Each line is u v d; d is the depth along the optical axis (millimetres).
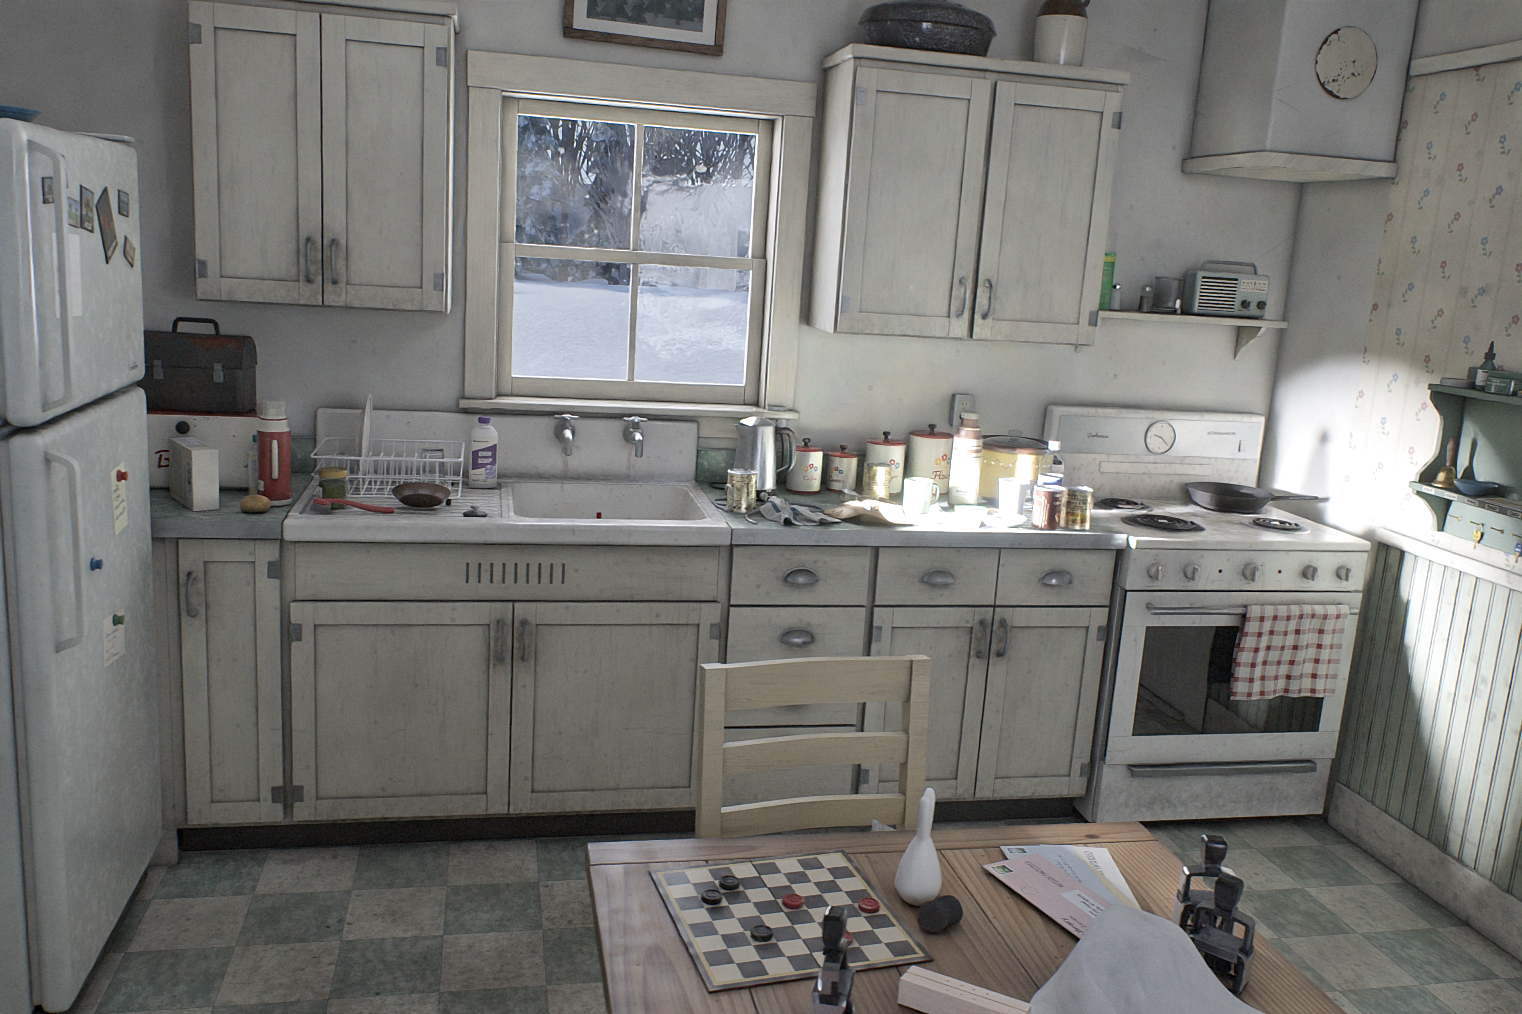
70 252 2298
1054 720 3590
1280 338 4139
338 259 3176
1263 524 3699
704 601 3557
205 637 3035
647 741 3342
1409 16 3541
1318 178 3827
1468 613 3314
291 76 3070
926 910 1653
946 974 1569
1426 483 3349
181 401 3247
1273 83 3513
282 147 3100
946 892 1771
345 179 3139
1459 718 3338
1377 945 3154
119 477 2614
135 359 2736
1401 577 3559
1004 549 3432
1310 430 3979
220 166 3080
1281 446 4123
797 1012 1471
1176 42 3849
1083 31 3576
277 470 3078
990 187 3493
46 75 3233
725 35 3565
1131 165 3904
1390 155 3621
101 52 3248
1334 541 3584
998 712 3537
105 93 3270
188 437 3162
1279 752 3697
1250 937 1557
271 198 3120
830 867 1813
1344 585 3624
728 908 1683
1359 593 3636
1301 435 4023
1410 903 3380
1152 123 3889
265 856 3231
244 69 3045
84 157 2369
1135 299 4004
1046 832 1978
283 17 3032
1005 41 3738
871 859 1853
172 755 3100
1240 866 3528
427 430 3592
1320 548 3573
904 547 3369
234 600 3038
